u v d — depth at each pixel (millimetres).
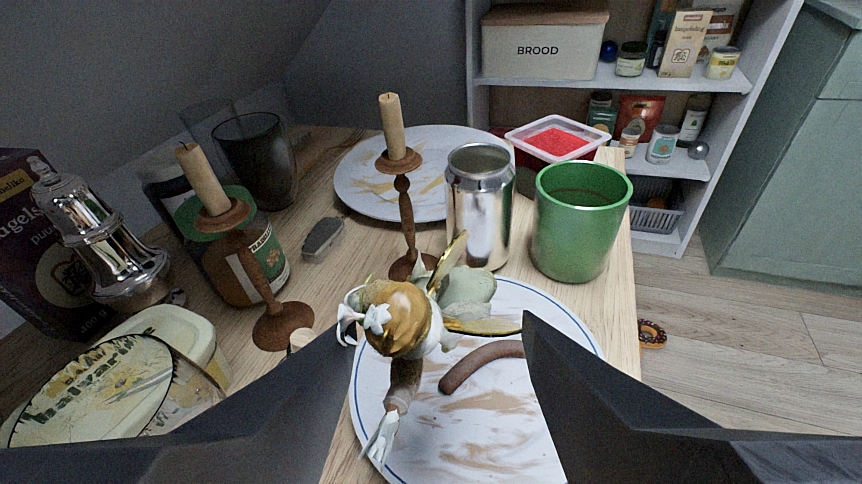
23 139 739
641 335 1121
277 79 1769
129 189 1231
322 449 96
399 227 468
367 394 288
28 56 593
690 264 1364
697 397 1009
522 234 438
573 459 89
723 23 1078
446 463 251
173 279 373
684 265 1363
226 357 345
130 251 335
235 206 274
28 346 375
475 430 272
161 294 360
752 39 1046
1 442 238
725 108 1154
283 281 396
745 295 1242
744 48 1088
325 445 98
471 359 302
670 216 1329
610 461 73
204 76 1141
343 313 103
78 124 840
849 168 972
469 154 370
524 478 239
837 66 849
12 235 311
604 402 74
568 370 88
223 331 368
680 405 72
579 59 1103
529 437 265
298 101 1842
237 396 79
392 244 444
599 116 1205
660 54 1115
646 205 1529
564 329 318
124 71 815
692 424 67
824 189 1021
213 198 262
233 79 1343
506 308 345
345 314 108
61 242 304
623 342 321
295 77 1761
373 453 99
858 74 852
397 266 402
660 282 1314
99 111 862
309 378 88
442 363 315
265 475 71
